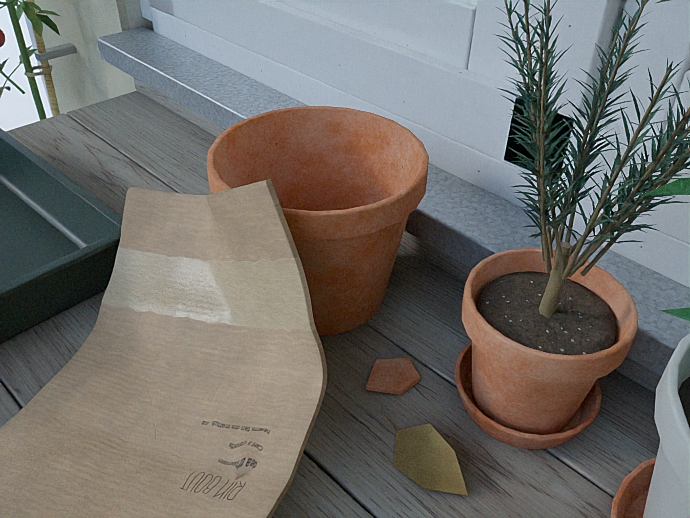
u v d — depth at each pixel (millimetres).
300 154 562
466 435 453
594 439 453
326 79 664
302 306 414
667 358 434
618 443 451
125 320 511
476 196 564
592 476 430
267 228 415
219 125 719
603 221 350
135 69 802
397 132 524
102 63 952
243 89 727
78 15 940
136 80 871
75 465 416
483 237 517
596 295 442
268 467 391
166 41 837
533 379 402
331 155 564
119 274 526
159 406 456
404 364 497
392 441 448
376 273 496
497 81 537
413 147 507
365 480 424
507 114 526
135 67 800
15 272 576
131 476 408
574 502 415
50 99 1011
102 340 506
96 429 445
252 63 743
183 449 425
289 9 665
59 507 386
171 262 518
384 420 462
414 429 444
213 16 758
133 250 528
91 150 755
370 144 547
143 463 419
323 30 637
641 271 488
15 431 440
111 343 503
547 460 439
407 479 425
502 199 561
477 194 567
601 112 369
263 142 541
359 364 503
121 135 785
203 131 797
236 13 725
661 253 481
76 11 939
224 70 768
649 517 359
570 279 458
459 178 587
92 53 962
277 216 402
